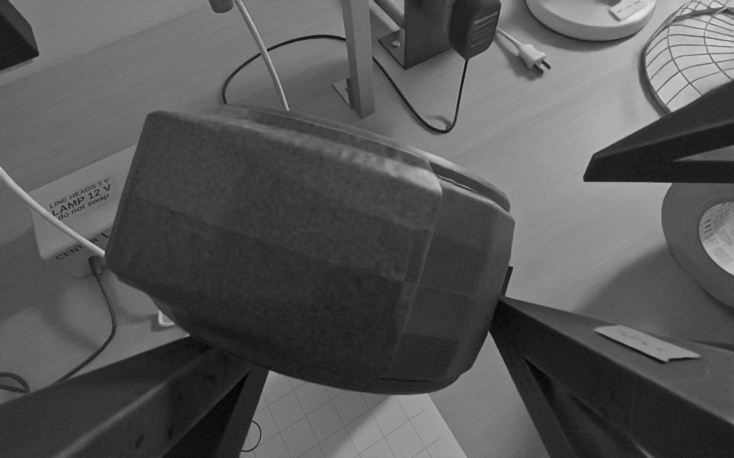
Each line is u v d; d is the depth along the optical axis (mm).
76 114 523
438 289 67
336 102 511
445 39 525
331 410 348
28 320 398
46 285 414
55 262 381
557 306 380
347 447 334
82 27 557
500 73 520
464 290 70
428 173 65
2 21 217
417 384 71
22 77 566
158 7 588
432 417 341
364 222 59
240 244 60
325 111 505
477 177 72
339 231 59
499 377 354
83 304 403
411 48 504
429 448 331
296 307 59
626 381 51
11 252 434
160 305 69
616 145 91
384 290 61
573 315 74
